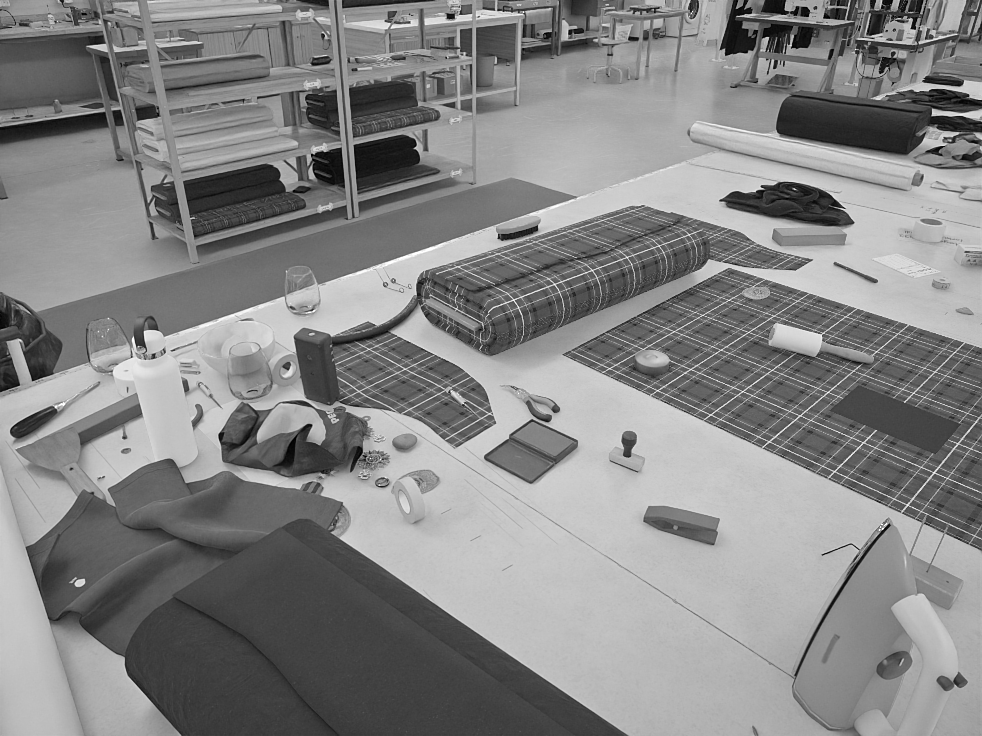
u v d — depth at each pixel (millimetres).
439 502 1283
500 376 1637
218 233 4487
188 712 835
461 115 5502
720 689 974
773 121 7689
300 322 1849
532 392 1582
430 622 908
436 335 1795
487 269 1770
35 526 1226
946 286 2031
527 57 11130
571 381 1621
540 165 6267
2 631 952
